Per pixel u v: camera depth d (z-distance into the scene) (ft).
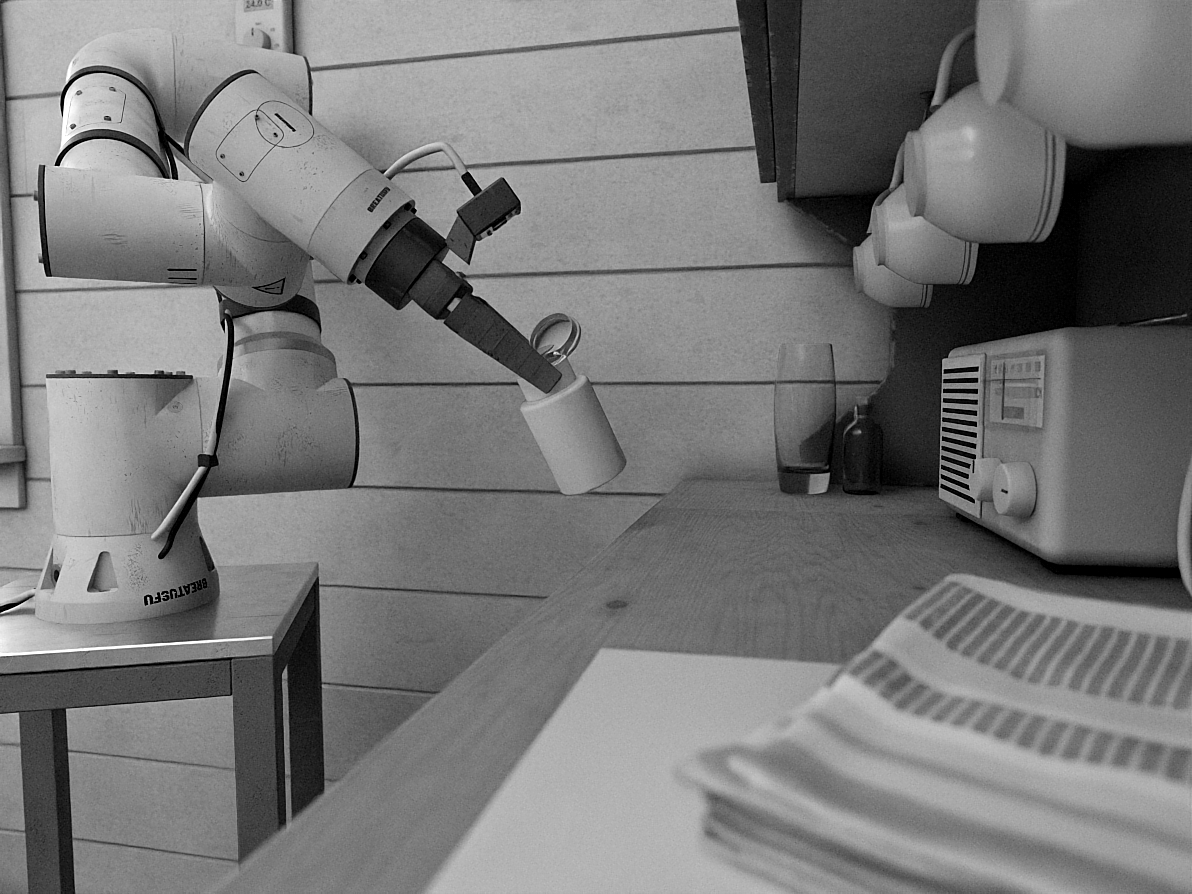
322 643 3.759
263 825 2.182
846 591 1.455
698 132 3.238
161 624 2.267
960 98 1.340
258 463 2.515
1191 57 0.734
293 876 0.607
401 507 3.627
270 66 3.009
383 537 3.656
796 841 0.593
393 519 3.639
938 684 0.869
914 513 2.358
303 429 2.563
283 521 3.759
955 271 1.908
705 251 3.263
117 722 4.035
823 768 0.669
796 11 1.531
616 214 3.329
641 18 3.255
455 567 3.591
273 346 2.616
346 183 1.834
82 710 4.076
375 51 3.506
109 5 3.769
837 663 1.075
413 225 1.909
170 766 3.987
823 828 0.553
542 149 3.378
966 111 1.314
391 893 0.587
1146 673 0.902
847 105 2.041
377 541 3.663
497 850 0.628
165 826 4.018
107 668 2.080
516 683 1.004
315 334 2.796
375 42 3.503
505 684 1.001
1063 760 0.709
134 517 2.341
